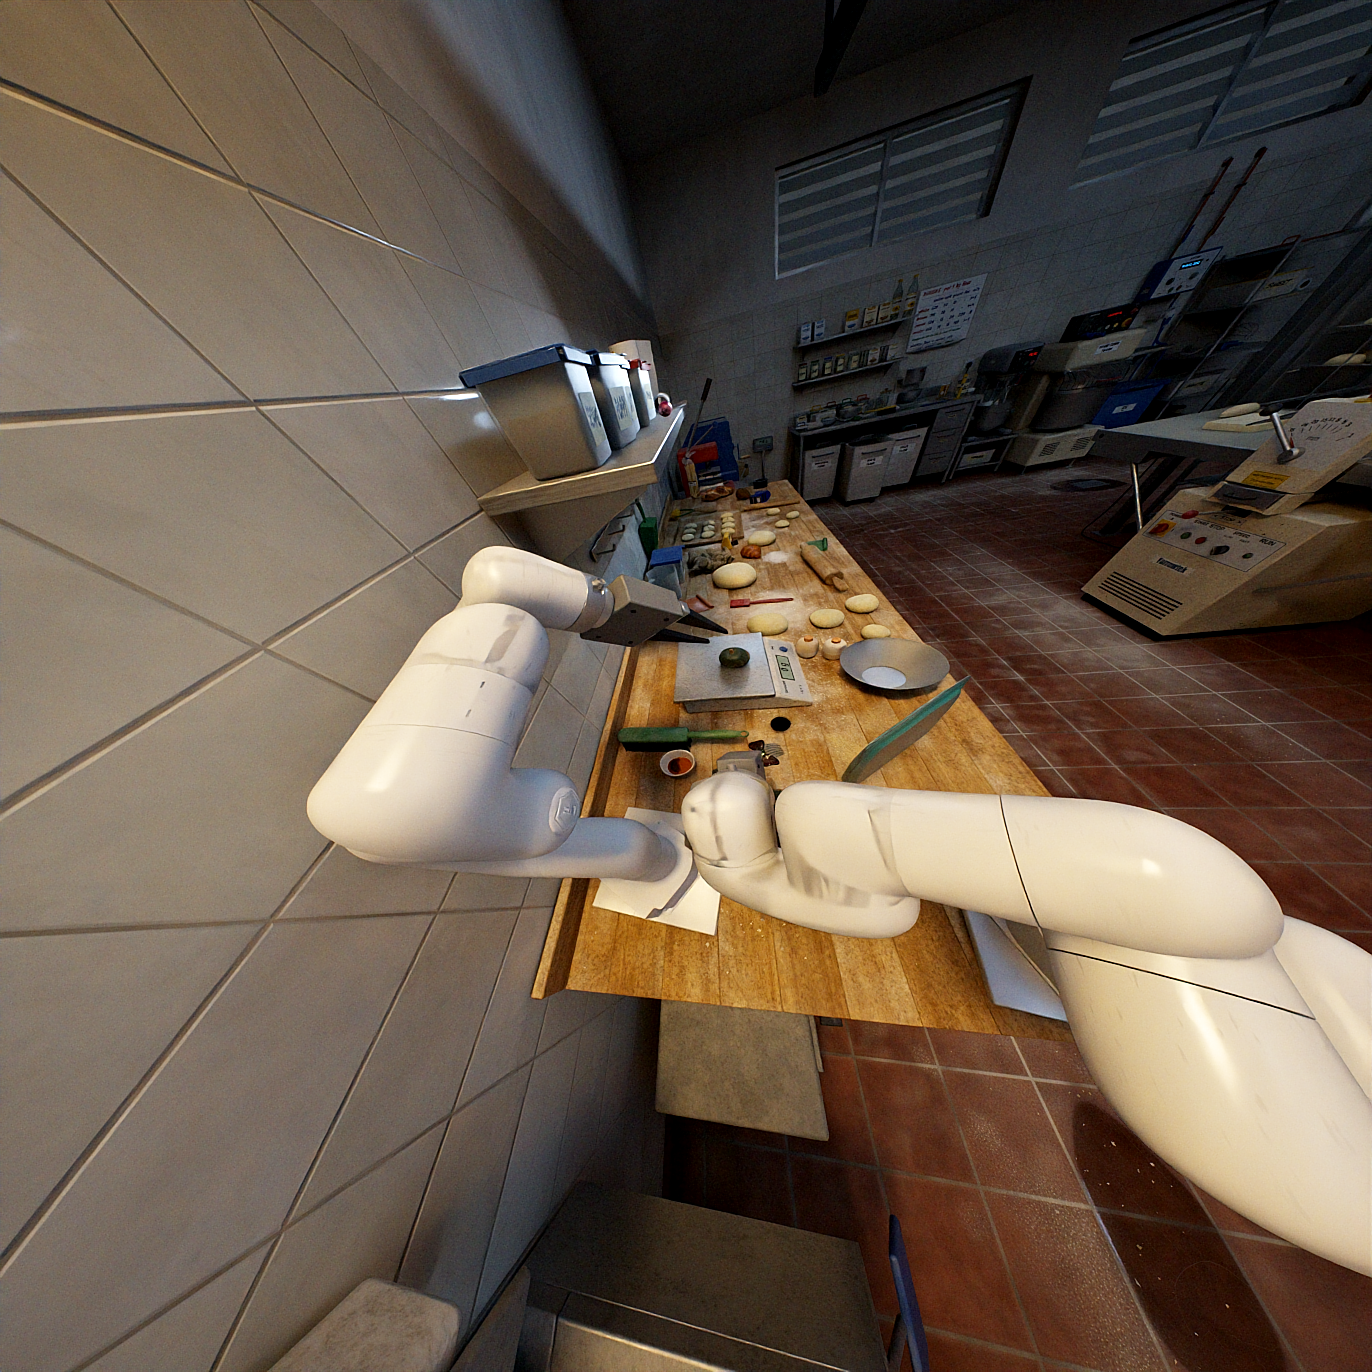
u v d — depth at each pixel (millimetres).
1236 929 120
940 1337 629
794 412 3706
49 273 181
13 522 163
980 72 2155
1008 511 2995
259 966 219
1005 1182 727
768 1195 768
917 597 2319
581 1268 370
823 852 210
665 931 513
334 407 311
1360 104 2198
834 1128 817
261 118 286
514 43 833
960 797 193
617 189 2056
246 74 280
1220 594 1411
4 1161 143
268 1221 209
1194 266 2686
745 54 1827
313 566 278
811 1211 744
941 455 3515
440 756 158
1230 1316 597
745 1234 415
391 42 441
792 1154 802
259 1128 210
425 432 407
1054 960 188
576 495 457
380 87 413
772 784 657
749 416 3752
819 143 2378
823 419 3415
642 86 1860
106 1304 159
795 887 230
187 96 243
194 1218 184
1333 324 1530
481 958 382
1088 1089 791
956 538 2817
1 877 149
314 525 283
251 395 255
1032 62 2124
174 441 215
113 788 178
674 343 3273
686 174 2499
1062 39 2065
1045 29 2043
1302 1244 116
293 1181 221
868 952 452
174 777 198
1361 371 3168
